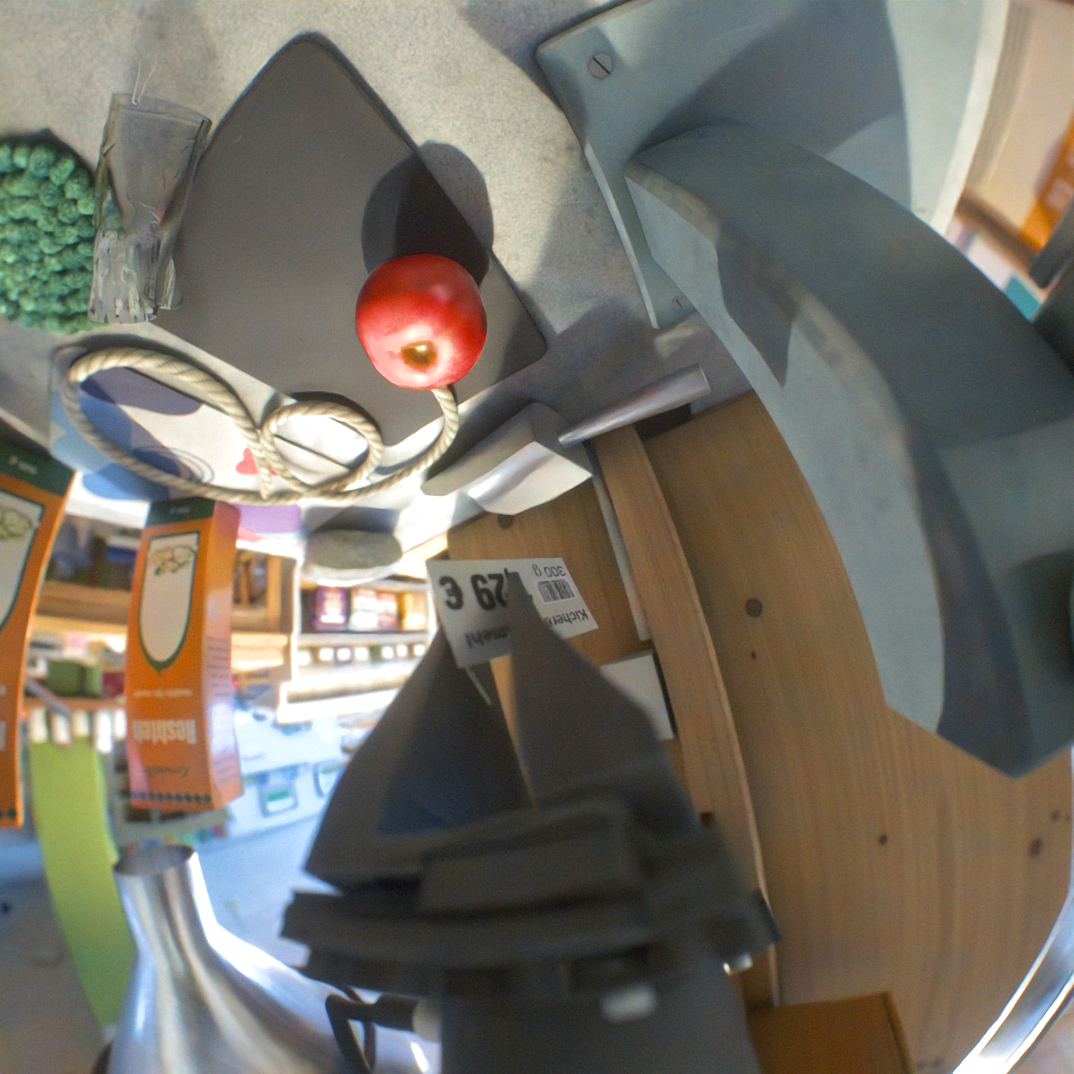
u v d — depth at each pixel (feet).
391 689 6.894
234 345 0.423
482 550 1.374
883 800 0.534
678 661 0.764
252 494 0.815
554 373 0.754
